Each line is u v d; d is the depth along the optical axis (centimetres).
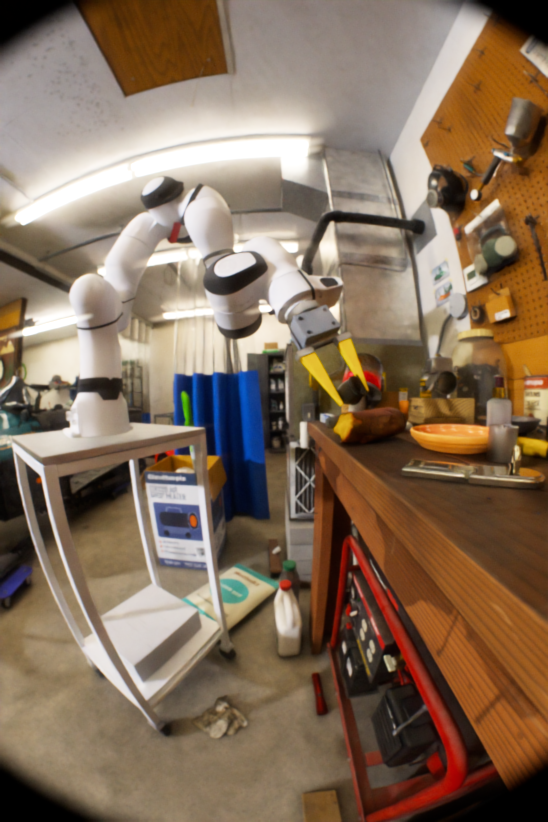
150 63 44.3
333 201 113.7
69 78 35.0
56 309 326.8
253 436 177.1
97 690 42.7
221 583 109.3
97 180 107.7
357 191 112.9
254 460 178.3
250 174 138.9
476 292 74.0
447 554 11.5
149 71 48.7
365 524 32.1
